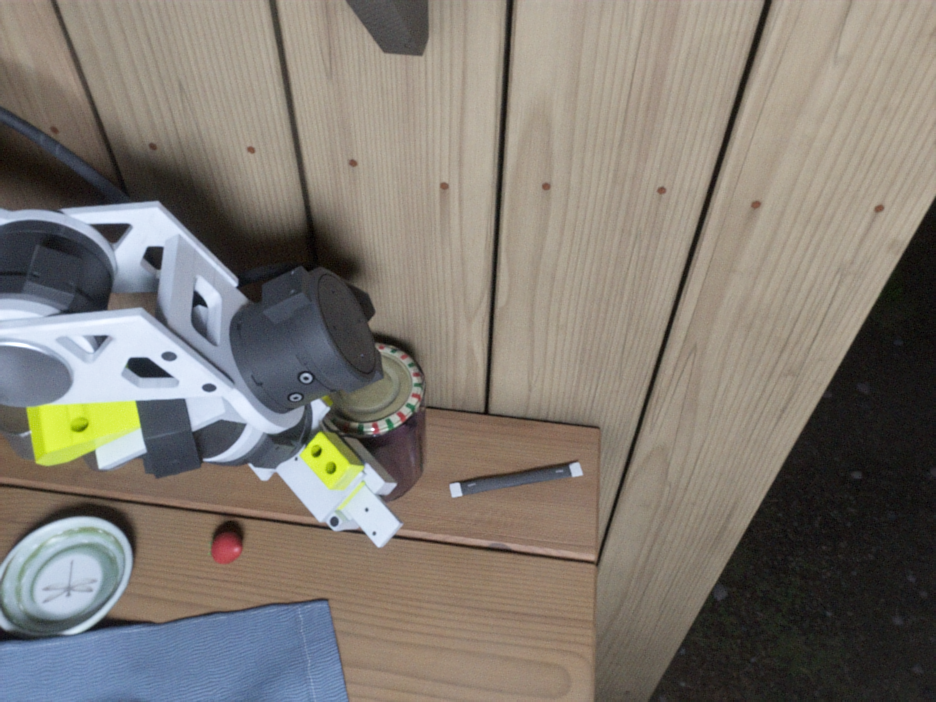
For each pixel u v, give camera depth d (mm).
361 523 492
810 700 1371
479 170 521
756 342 604
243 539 622
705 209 531
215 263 393
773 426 676
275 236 590
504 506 646
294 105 504
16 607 570
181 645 562
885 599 1496
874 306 2019
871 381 1853
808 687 1386
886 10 413
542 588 600
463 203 543
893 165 478
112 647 555
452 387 695
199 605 586
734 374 634
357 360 385
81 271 346
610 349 632
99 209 361
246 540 622
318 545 620
